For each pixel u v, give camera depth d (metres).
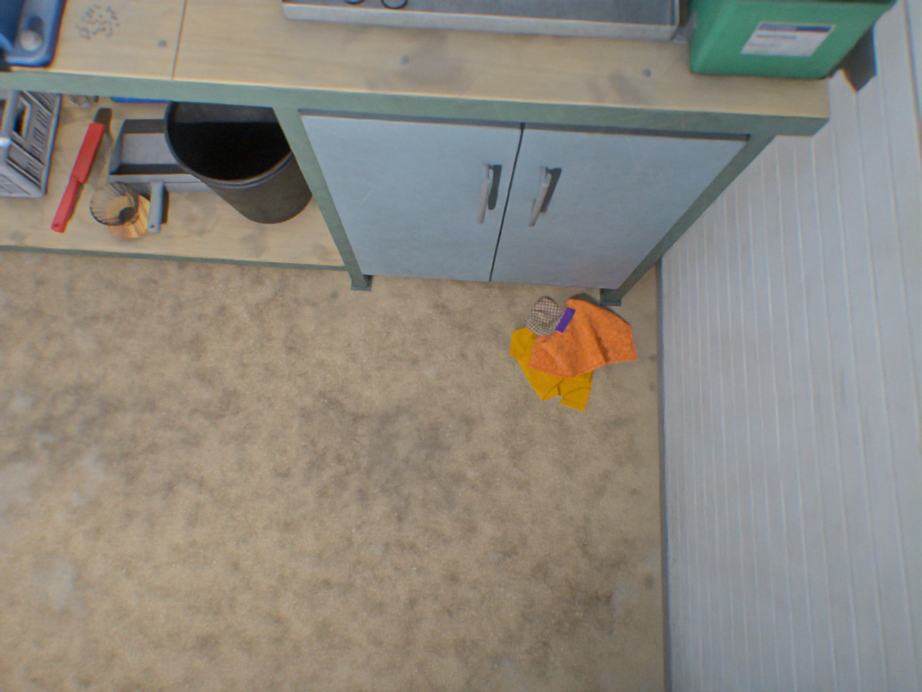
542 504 1.535
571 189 1.020
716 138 0.861
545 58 0.788
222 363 1.608
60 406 1.579
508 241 1.249
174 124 1.299
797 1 0.662
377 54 0.787
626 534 1.521
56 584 1.482
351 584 1.488
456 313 1.646
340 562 1.499
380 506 1.530
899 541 0.736
